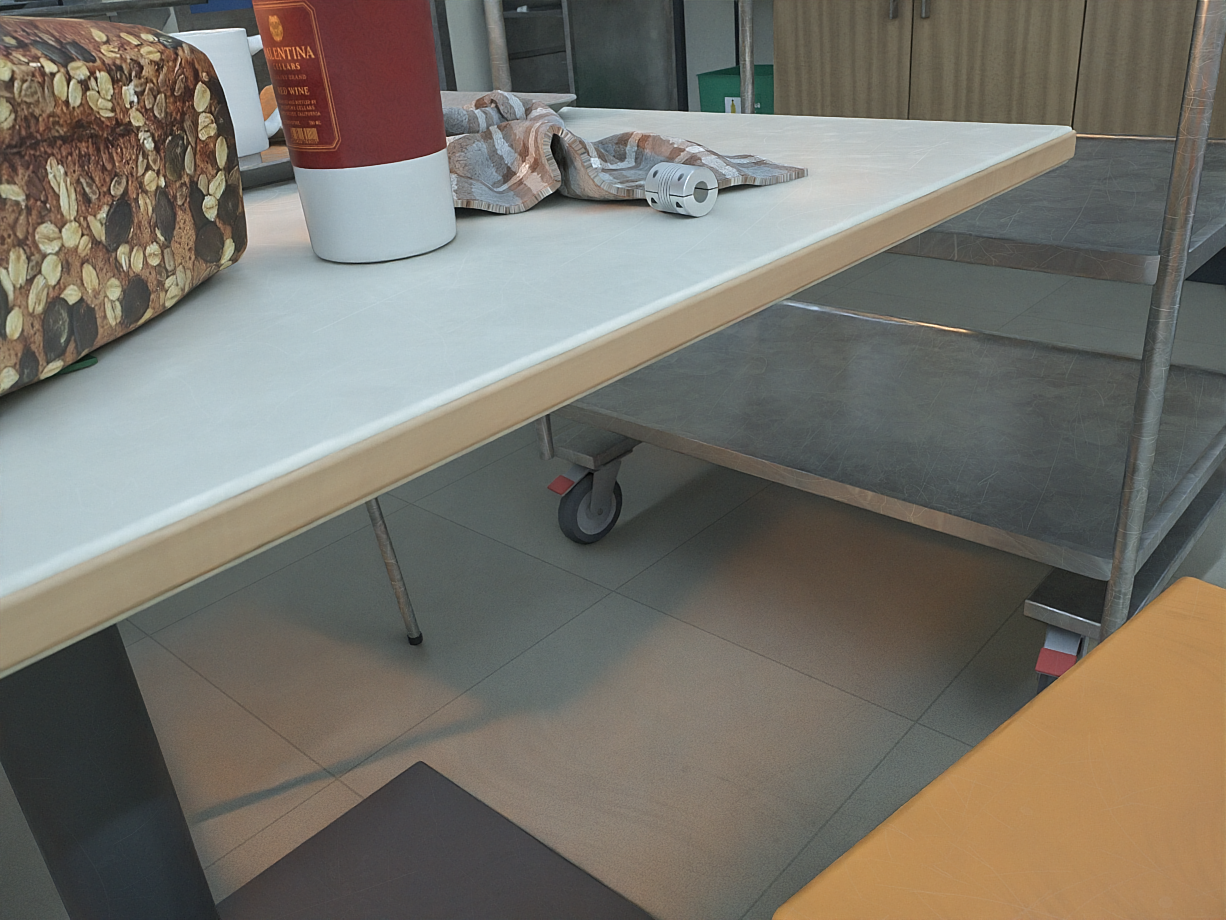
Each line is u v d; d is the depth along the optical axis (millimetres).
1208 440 1304
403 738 1304
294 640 1519
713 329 439
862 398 1507
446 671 1423
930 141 680
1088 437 1337
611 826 1145
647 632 1468
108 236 395
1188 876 478
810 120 799
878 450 1351
